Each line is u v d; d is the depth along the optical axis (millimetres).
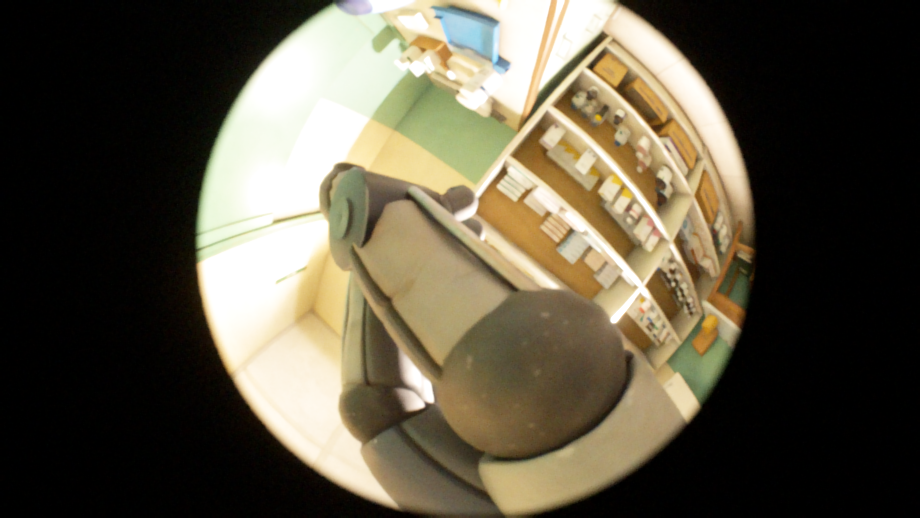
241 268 465
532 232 1117
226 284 366
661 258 797
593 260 1033
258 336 691
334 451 547
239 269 451
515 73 458
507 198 1093
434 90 1000
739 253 540
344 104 598
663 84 565
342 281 1327
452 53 509
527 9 174
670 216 841
